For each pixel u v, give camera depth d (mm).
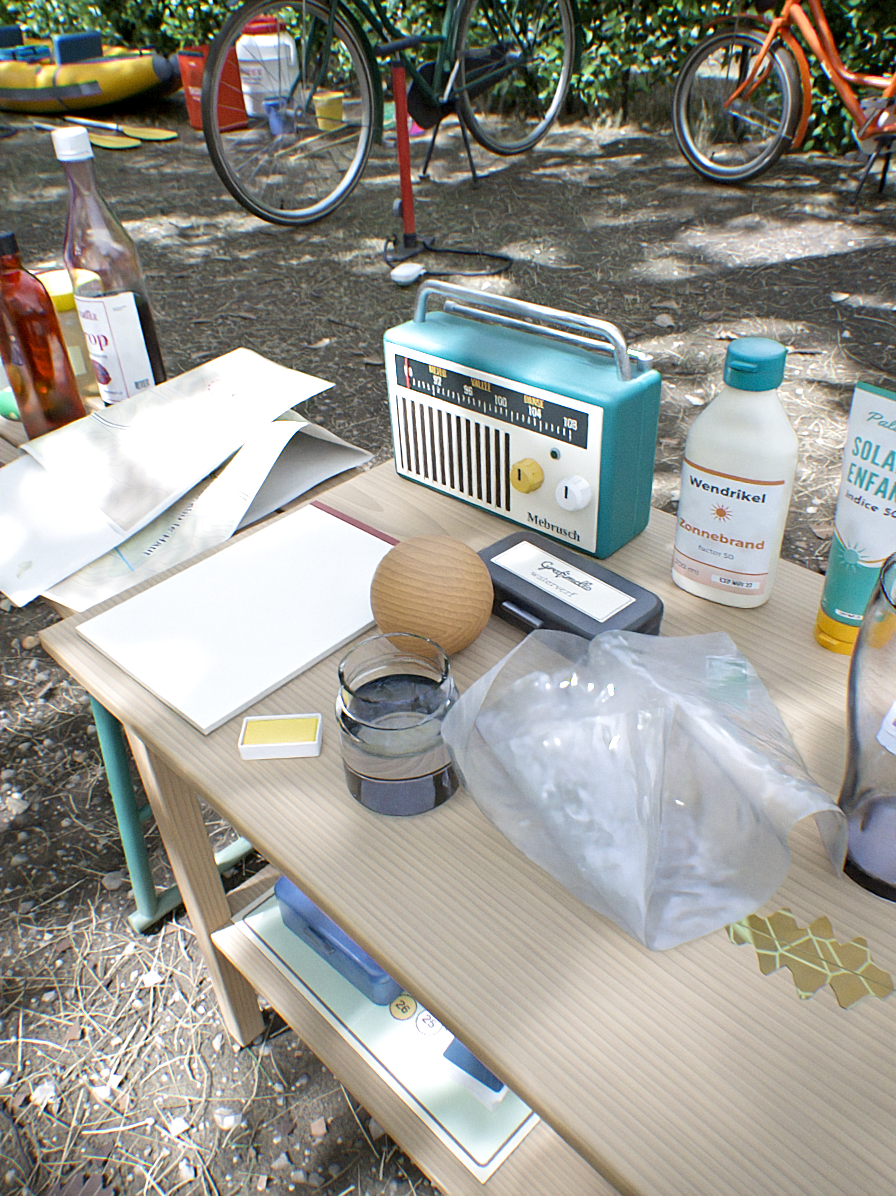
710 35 3266
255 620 620
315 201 3606
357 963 719
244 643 601
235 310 2648
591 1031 390
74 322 2635
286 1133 846
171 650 599
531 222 3220
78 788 1205
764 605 615
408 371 700
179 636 610
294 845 476
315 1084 883
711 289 2588
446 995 406
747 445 548
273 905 822
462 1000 404
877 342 2219
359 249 3065
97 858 1112
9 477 838
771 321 2374
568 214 3277
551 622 572
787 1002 396
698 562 608
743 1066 375
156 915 1019
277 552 685
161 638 609
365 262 2939
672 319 2412
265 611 627
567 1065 379
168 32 6174
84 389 1087
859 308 2414
